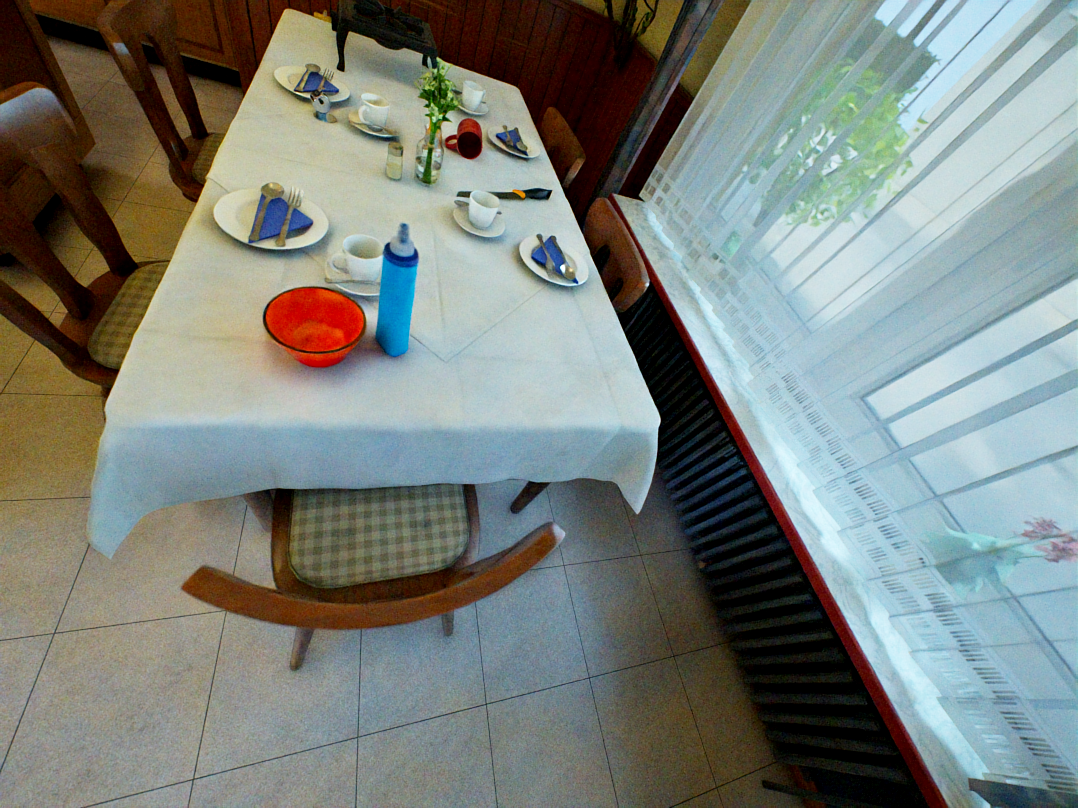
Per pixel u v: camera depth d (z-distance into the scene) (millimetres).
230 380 610
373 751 973
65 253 1451
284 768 910
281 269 767
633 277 1126
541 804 1018
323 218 858
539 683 1169
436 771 990
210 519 1134
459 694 1092
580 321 981
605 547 1486
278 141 995
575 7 2199
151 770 847
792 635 1088
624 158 1903
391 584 787
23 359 1211
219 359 624
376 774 953
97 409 1199
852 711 1022
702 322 1466
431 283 882
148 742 867
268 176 908
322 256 820
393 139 1187
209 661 969
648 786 1113
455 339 809
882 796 1047
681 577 1518
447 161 1217
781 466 1150
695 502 1425
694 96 1756
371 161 1081
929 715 846
